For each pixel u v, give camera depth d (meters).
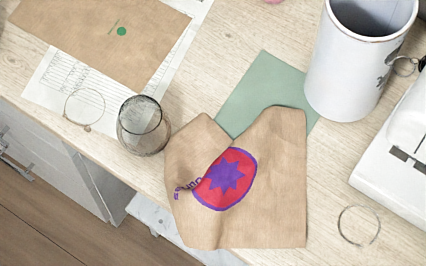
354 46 1.091
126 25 1.396
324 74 1.215
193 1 1.410
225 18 1.398
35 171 1.970
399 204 1.223
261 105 1.340
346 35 1.076
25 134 1.612
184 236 1.254
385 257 1.251
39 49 1.387
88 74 1.368
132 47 1.382
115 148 1.322
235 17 1.398
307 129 1.324
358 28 1.276
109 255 2.035
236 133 1.325
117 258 2.032
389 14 1.192
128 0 1.413
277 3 1.400
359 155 1.308
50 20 1.404
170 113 1.341
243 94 1.347
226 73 1.363
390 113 1.276
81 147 1.325
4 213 2.079
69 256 2.037
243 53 1.374
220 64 1.369
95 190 1.751
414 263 1.246
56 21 1.403
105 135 1.331
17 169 1.869
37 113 1.347
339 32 1.083
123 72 1.366
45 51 1.385
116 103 1.349
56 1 1.417
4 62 1.380
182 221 1.253
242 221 1.273
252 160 1.268
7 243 2.052
